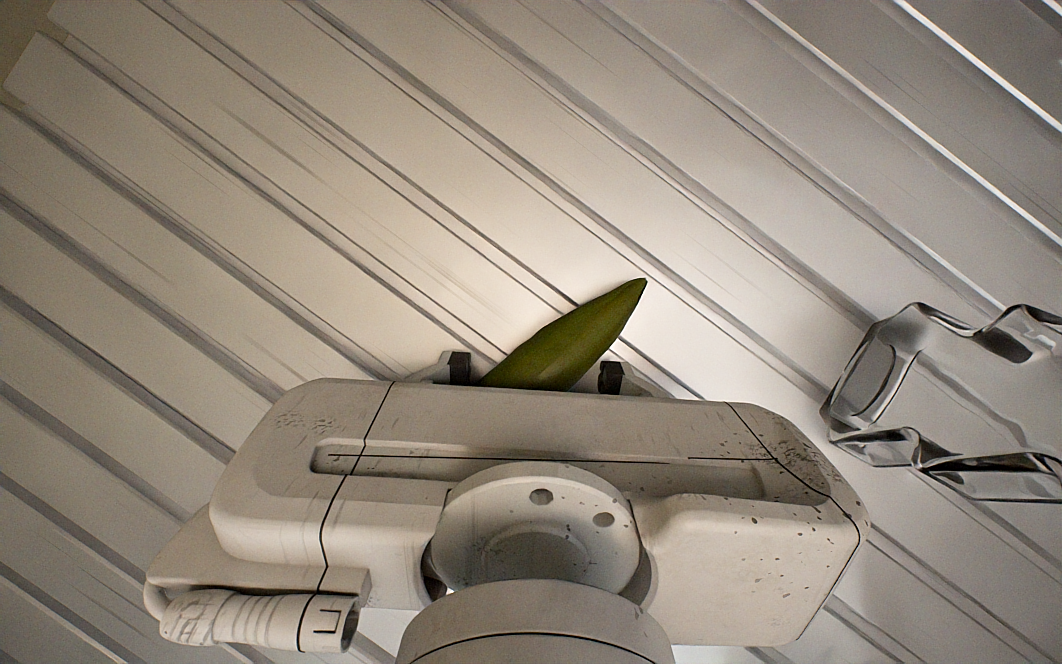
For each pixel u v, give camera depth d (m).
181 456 0.234
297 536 0.102
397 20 0.219
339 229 0.226
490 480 0.105
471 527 0.111
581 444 0.136
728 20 0.217
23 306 0.239
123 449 0.235
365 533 0.102
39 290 0.230
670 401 0.163
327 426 0.136
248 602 0.097
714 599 0.110
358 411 0.144
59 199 0.227
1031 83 0.217
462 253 0.226
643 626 0.078
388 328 0.229
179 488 0.236
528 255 0.225
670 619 0.114
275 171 0.224
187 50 0.221
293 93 0.222
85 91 0.223
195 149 0.224
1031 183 0.220
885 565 0.233
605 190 0.223
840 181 0.221
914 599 0.234
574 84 0.220
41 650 0.242
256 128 0.223
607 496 0.106
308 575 0.104
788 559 0.102
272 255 0.227
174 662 0.242
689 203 0.223
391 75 0.232
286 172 0.224
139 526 0.237
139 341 0.231
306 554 0.105
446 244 0.226
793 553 0.101
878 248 0.223
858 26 0.216
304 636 0.092
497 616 0.073
